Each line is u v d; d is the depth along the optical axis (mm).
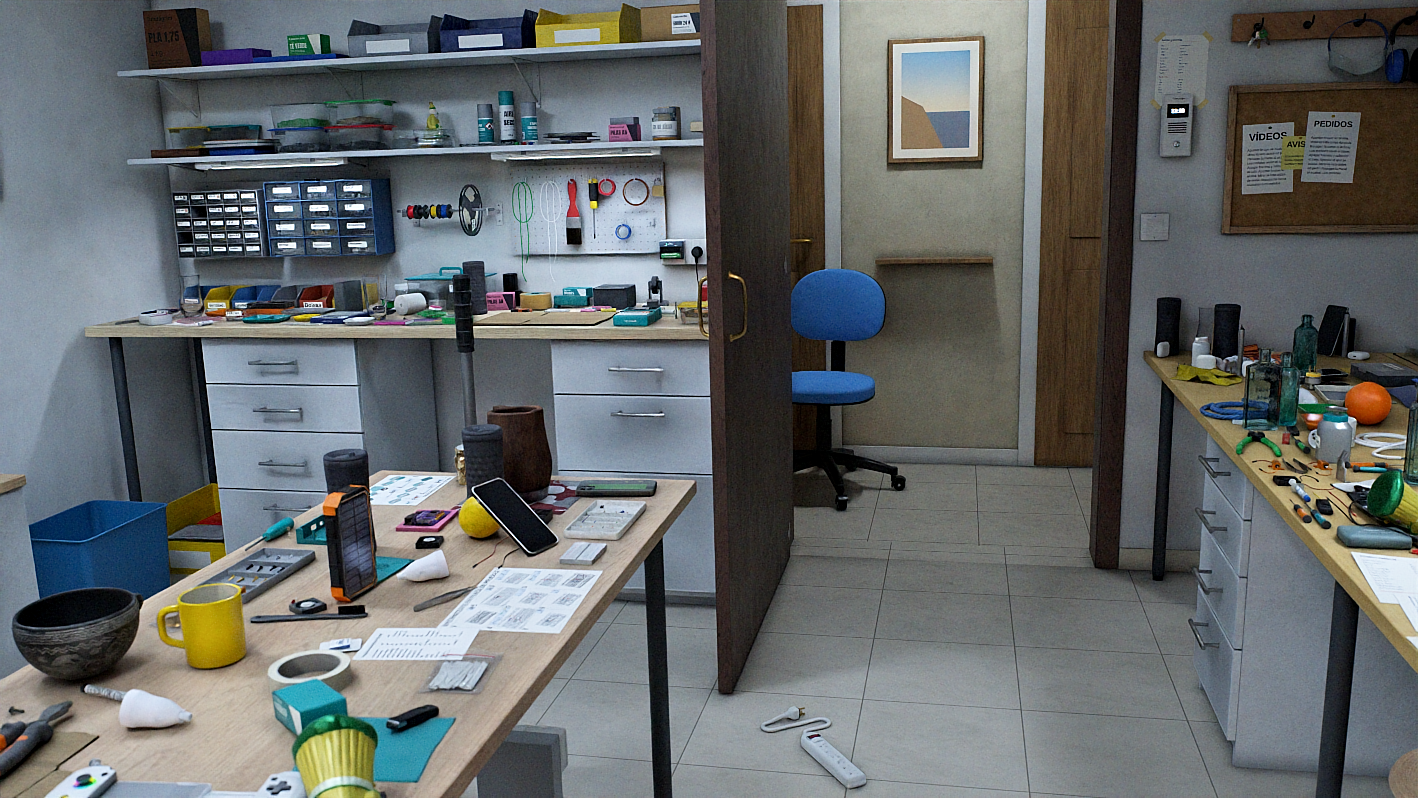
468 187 4017
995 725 2881
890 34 5008
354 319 3784
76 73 3909
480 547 1997
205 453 4596
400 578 1825
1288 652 2573
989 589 3781
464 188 4011
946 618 3556
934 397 5281
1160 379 3782
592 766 2741
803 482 5086
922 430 5322
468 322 3043
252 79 4237
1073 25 4826
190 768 1277
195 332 3812
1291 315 3659
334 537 1730
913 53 4984
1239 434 2625
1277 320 3671
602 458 3633
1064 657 3256
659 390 3550
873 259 5215
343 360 3754
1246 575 2561
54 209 3826
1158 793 2551
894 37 5007
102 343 4056
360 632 1643
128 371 4188
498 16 4000
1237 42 3536
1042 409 5167
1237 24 3510
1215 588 2722
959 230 5111
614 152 3727
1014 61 4925
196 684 1488
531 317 3746
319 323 3777
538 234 4103
